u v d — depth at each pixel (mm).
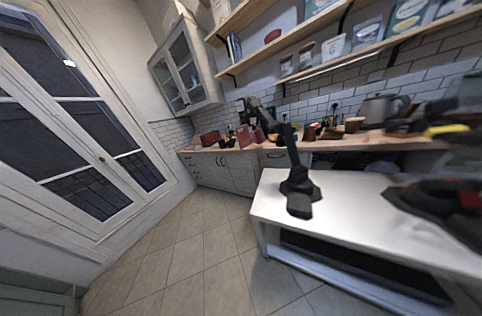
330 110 939
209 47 1080
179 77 1159
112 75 1053
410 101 524
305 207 442
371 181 528
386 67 696
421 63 634
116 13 1079
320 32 743
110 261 1059
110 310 775
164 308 719
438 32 567
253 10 765
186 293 758
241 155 1014
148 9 1196
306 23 633
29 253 744
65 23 844
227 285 743
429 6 545
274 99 1096
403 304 469
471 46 549
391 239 328
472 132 276
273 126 544
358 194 484
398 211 389
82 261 933
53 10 815
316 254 628
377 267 523
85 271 948
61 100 856
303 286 659
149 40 1325
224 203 1457
